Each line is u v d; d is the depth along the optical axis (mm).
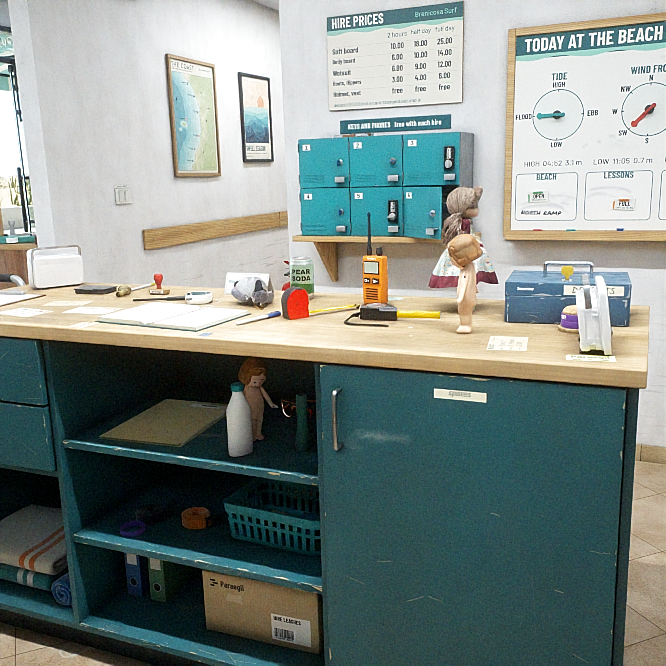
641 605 2158
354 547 1554
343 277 3554
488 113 3130
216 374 2278
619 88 2899
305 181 3252
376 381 1452
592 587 1368
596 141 2971
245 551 1808
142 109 4408
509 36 3005
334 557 1579
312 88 3413
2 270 4042
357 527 1541
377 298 1895
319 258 3582
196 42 4879
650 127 2886
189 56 4816
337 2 3283
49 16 3706
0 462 1926
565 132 3009
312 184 3243
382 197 3130
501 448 1380
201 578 2161
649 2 2818
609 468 1309
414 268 3404
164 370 2240
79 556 1947
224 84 5222
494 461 1391
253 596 1841
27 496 2484
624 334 1509
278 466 1657
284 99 3479
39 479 2529
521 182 3117
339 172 3182
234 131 5382
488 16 3050
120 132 4239
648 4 2820
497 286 3270
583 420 1309
